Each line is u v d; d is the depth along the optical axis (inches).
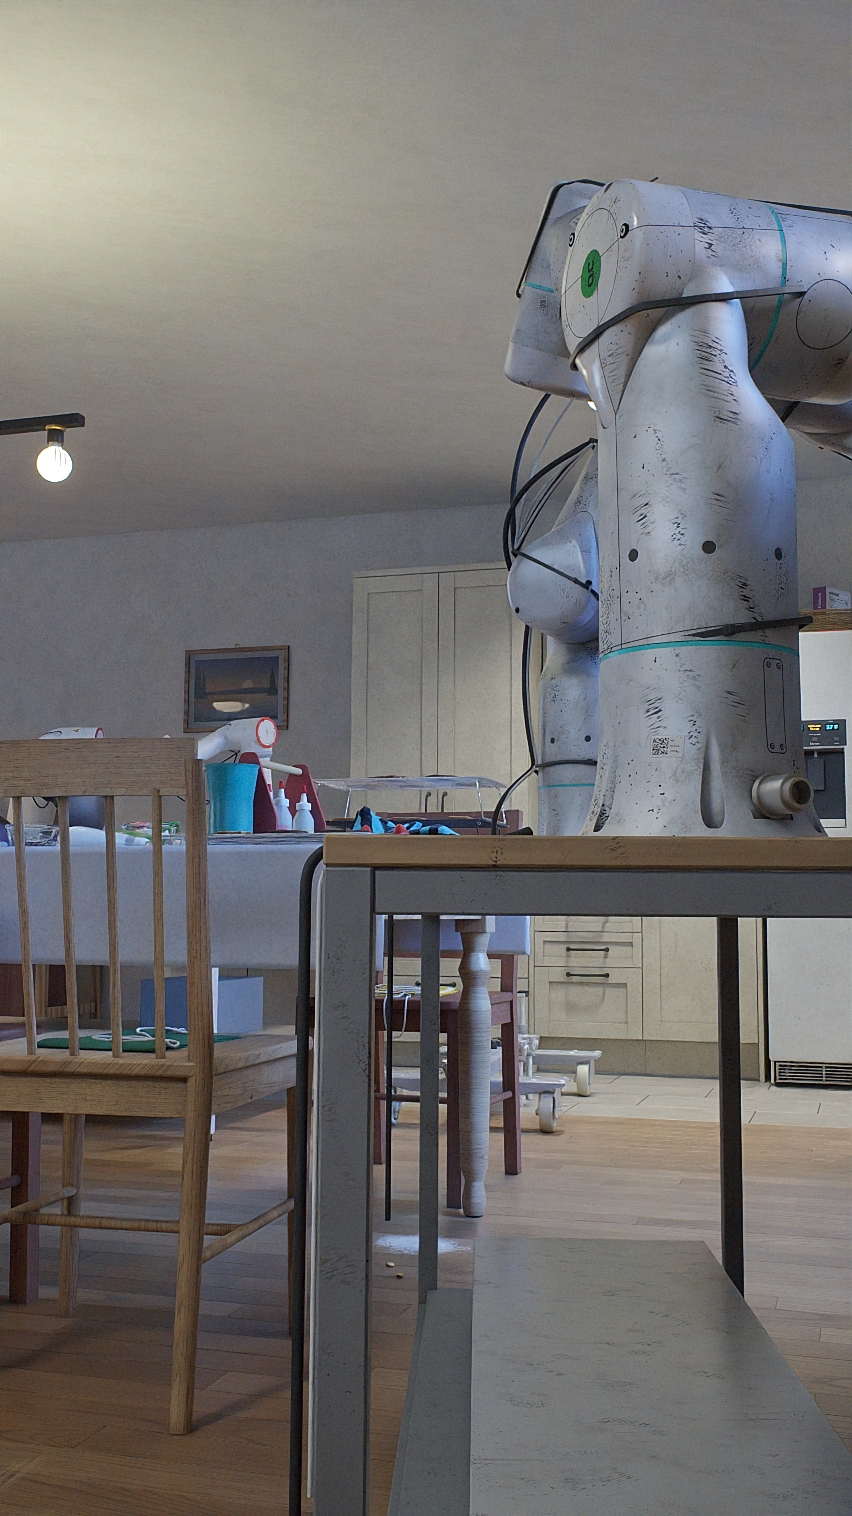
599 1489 39.37
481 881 28.25
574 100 135.76
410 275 173.25
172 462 246.02
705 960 226.08
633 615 34.09
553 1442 42.85
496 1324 55.13
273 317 185.77
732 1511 37.98
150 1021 190.97
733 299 34.42
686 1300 58.77
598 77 132.00
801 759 34.09
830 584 249.72
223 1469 66.06
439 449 238.07
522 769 237.56
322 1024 28.01
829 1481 40.04
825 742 216.76
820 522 251.40
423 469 248.85
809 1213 124.02
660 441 34.05
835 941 213.24
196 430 229.58
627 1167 145.98
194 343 194.46
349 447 237.39
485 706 240.96
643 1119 180.40
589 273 35.83
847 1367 81.73
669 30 124.92
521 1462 41.26
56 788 74.90
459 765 241.15
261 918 91.64
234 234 163.11
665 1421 44.70
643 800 33.11
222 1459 67.26
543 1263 64.83
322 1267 27.47
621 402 34.95
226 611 283.41
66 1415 72.97
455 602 244.57
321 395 213.64
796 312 35.16
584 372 36.00
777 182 150.65
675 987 226.98
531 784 239.50
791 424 57.45
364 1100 27.80
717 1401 46.57
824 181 150.37
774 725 33.34
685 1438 43.26
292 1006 270.20
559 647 72.66
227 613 283.30
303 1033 33.04
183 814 281.26
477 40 126.55
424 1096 76.50
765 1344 52.81
